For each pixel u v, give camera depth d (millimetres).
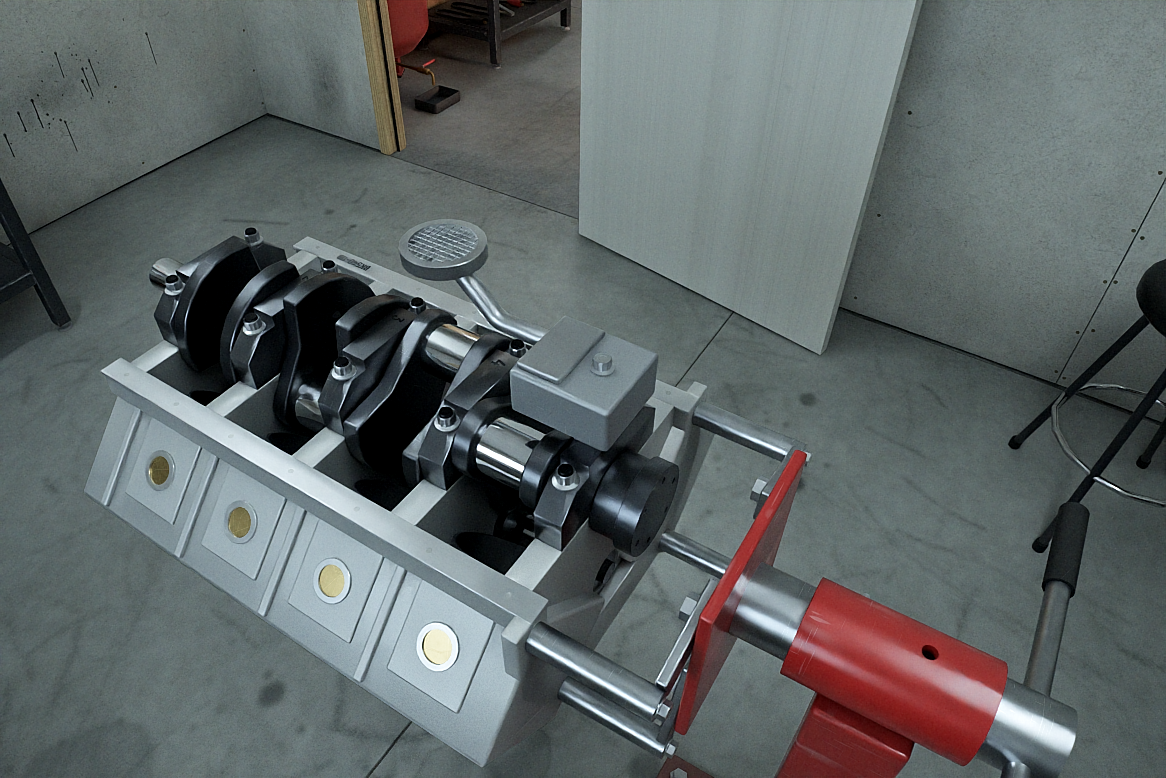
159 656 1580
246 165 3032
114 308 2387
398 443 817
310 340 827
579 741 1480
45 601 1660
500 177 2984
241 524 778
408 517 706
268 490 771
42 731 1458
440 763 1445
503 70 3714
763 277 2267
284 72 3134
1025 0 1710
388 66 2894
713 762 1455
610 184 2482
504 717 666
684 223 2361
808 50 1826
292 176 2973
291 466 745
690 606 636
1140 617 1678
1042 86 1792
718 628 631
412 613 701
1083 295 2020
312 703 1520
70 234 2679
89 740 1451
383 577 719
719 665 749
